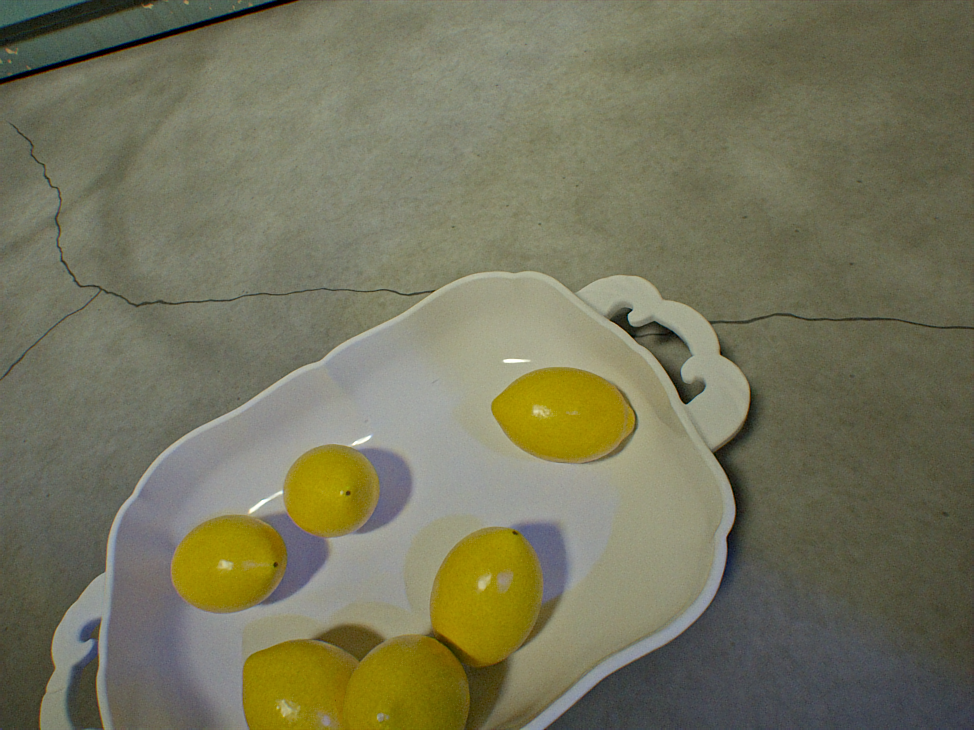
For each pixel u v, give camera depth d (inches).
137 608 13.35
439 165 23.13
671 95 21.89
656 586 12.39
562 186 20.73
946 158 17.27
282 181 25.27
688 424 11.65
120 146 30.77
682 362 15.86
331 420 16.40
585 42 25.17
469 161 22.80
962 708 10.69
